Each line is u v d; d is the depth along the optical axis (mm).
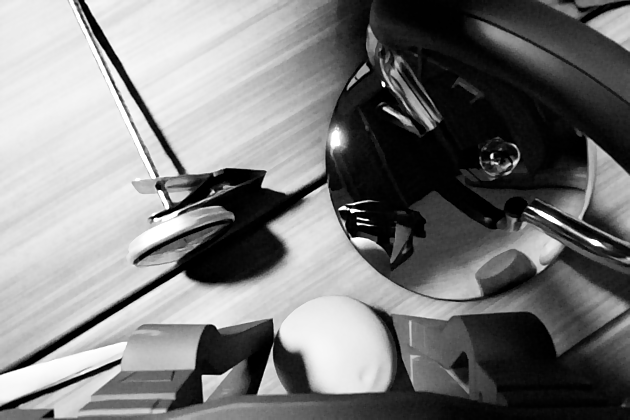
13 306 174
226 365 116
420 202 177
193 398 94
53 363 170
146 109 177
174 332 102
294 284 187
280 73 182
